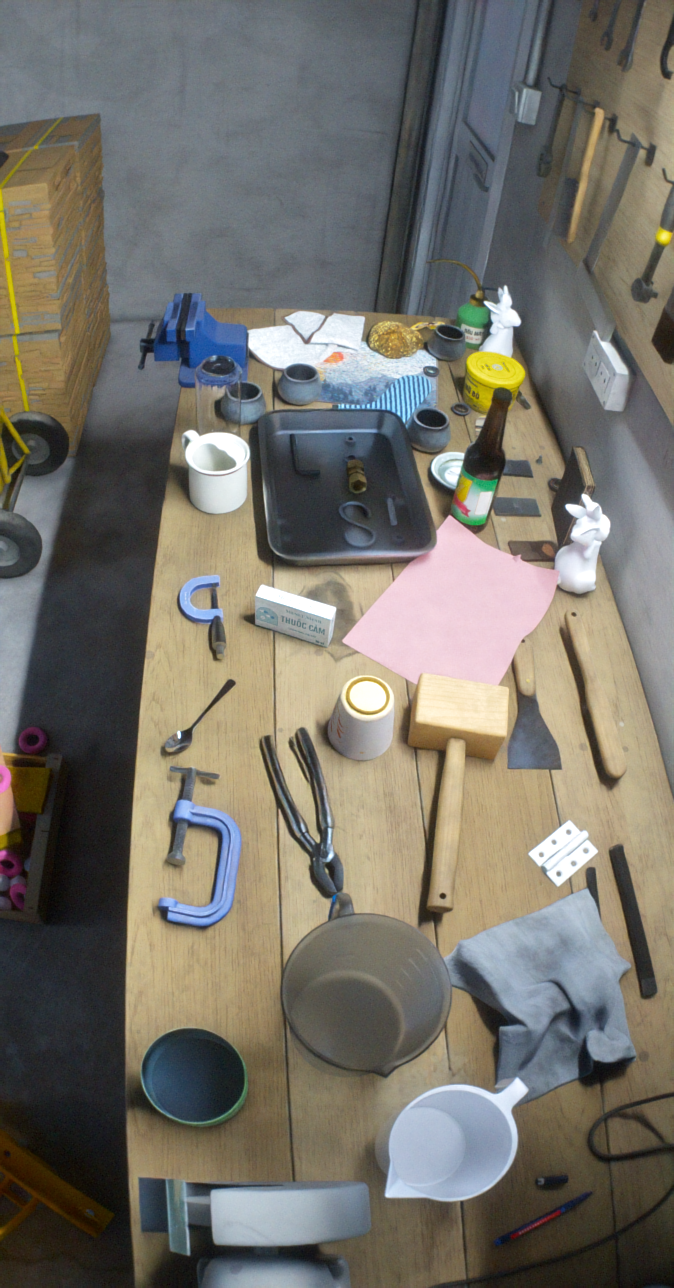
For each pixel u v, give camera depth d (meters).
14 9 1.848
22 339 2.128
